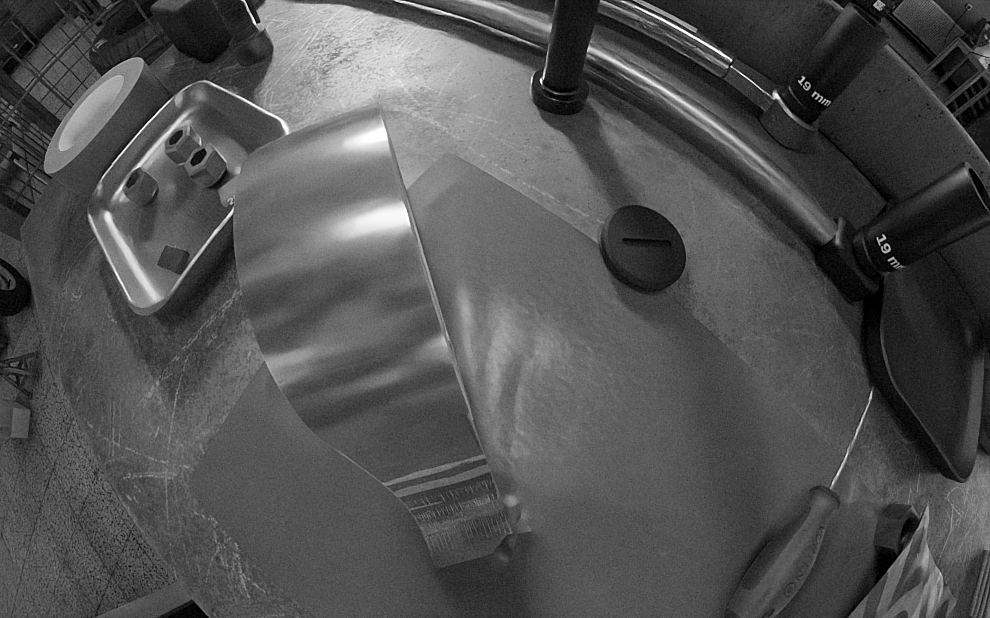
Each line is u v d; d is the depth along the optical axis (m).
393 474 0.100
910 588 0.102
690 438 0.136
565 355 0.144
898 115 0.122
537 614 0.120
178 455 0.132
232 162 0.163
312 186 0.058
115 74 0.156
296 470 0.132
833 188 0.172
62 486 0.860
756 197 0.165
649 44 0.195
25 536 0.770
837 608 0.110
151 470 0.129
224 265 0.153
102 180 0.148
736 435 0.136
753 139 0.177
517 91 0.177
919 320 0.146
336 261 0.058
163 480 0.129
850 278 0.140
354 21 0.200
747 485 0.130
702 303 0.150
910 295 0.151
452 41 0.190
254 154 0.066
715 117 0.153
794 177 0.171
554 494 0.131
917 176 0.137
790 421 0.136
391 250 0.059
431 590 0.122
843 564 0.116
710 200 0.163
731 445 0.135
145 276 0.146
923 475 0.125
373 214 0.058
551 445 0.136
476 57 0.185
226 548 0.123
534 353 0.144
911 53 2.056
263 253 0.056
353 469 0.133
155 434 0.134
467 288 0.150
